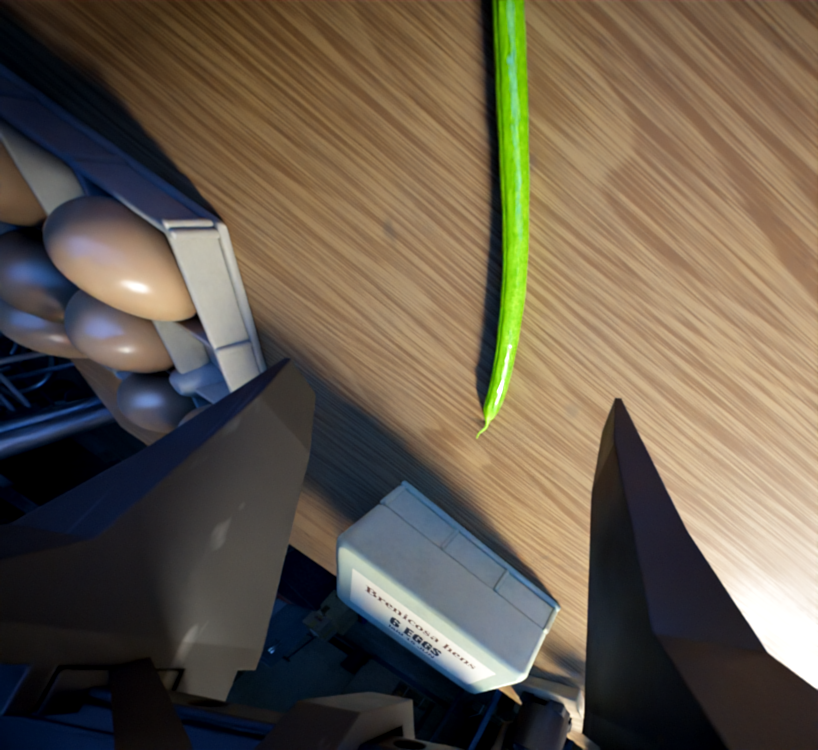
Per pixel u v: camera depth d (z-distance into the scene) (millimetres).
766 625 167
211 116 120
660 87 75
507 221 97
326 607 2368
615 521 61
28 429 397
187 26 105
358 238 126
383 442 201
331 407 200
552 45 77
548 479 165
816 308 87
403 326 143
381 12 86
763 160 75
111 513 53
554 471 160
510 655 200
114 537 53
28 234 171
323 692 4241
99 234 130
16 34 131
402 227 117
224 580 73
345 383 182
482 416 157
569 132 85
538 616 226
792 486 119
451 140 96
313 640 4460
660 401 119
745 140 75
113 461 3165
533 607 227
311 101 104
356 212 120
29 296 175
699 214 85
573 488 162
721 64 70
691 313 99
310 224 131
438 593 194
